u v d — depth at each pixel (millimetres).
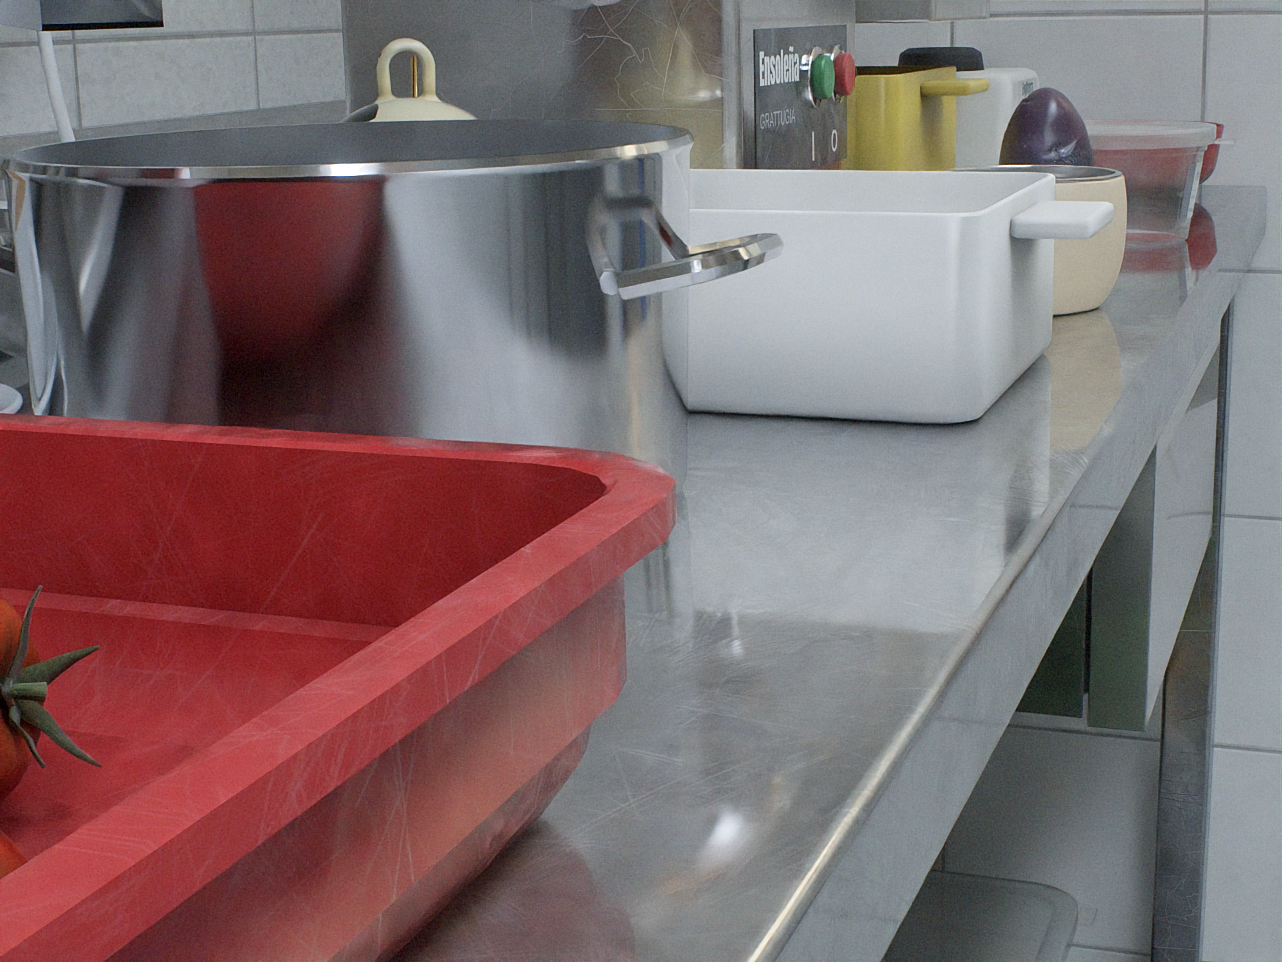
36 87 1109
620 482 334
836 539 519
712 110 859
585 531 303
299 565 376
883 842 361
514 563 286
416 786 262
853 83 1004
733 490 574
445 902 298
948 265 638
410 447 364
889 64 1580
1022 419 662
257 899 225
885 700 398
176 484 382
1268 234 1508
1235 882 1635
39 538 396
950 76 1184
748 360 669
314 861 237
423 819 264
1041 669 1066
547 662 302
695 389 678
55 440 389
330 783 223
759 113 883
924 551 505
